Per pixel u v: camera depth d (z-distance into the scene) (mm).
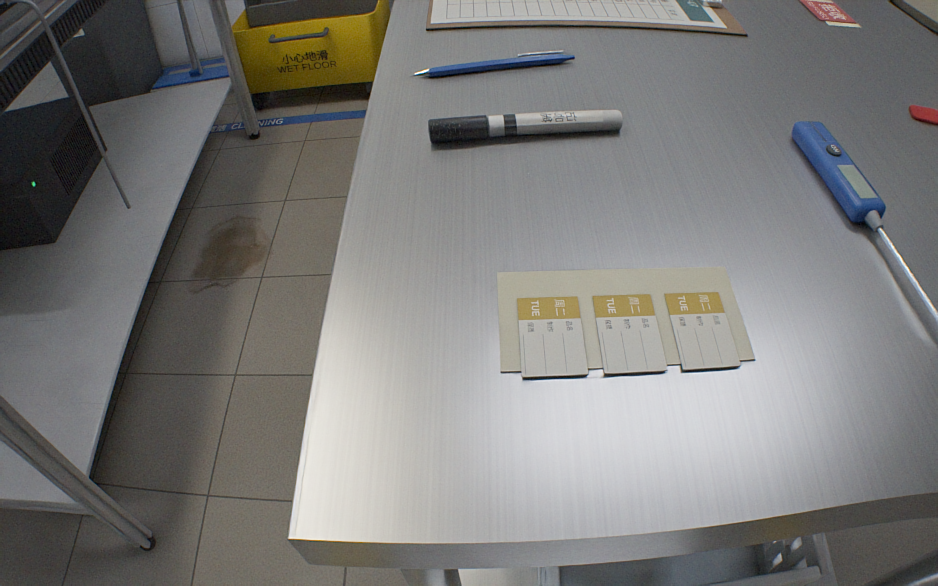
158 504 1152
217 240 1666
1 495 919
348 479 273
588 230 368
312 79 1997
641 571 774
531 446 279
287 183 1811
